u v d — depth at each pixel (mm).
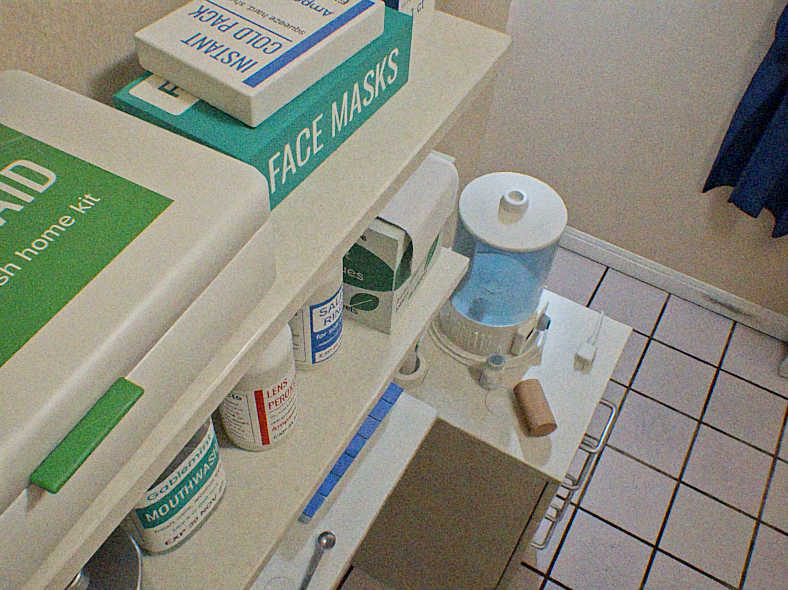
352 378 671
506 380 1189
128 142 362
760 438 2091
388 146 487
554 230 1038
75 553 319
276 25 438
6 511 273
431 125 502
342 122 472
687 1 1796
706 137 2002
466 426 1135
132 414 325
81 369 284
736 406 2151
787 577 1853
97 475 319
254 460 617
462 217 1047
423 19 562
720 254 2227
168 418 357
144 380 322
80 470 305
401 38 490
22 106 374
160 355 326
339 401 655
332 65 446
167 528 533
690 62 1890
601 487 1974
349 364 680
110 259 316
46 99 379
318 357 658
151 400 335
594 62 2019
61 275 309
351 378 671
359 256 640
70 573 322
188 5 446
